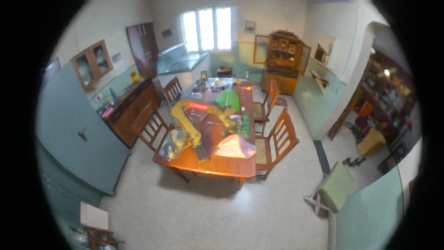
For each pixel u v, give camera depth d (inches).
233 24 76.24
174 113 22.32
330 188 33.75
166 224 40.93
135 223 37.47
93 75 29.20
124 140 59.64
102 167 38.40
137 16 44.78
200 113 46.02
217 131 39.70
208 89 58.74
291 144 30.89
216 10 65.98
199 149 33.27
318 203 38.55
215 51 99.75
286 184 54.34
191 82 69.28
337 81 43.11
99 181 34.34
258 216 45.03
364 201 18.73
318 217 39.33
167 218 43.07
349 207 26.24
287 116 35.82
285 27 68.37
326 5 23.18
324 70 53.43
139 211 42.66
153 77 98.32
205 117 44.39
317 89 65.16
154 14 59.85
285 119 37.07
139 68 75.46
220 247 35.66
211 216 45.61
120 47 46.95
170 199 49.79
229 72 101.05
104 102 47.43
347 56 29.59
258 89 116.35
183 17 71.73
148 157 65.41
